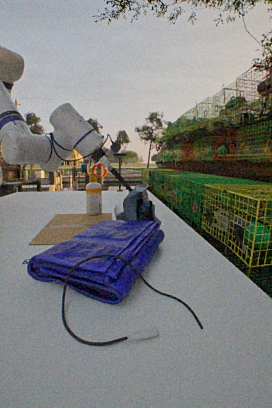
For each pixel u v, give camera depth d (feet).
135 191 2.419
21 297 1.284
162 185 8.967
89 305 1.253
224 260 1.863
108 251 1.484
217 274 1.621
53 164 2.482
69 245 1.668
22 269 1.652
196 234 2.587
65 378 0.764
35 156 2.099
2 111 2.011
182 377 0.777
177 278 1.582
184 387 0.735
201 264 1.801
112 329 1.057
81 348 0.922
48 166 2.485
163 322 1.112
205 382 0.751
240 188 3.996
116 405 0.670
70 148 2.367
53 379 0.757
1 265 1.693
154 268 1.745
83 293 1.337
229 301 1.273
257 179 5.649
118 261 1.385
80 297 1.330
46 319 1.103
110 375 0.788
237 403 0.668
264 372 0.777
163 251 2.091
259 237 2.956
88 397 0.695
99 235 1.875
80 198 5.151
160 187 8.928
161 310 1.215
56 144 2.290
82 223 2.989
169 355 0.890
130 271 1.399
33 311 1.161
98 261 1.337
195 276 1.604
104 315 1.166
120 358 0.874
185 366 0.828
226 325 1.064
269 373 0.771
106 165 2.229
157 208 4.075
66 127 2.169
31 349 0.893
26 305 1.209
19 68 2.849
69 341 0.960
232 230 3.600
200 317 1.141
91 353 0.896
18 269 1.647
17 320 1.074
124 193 6.012
